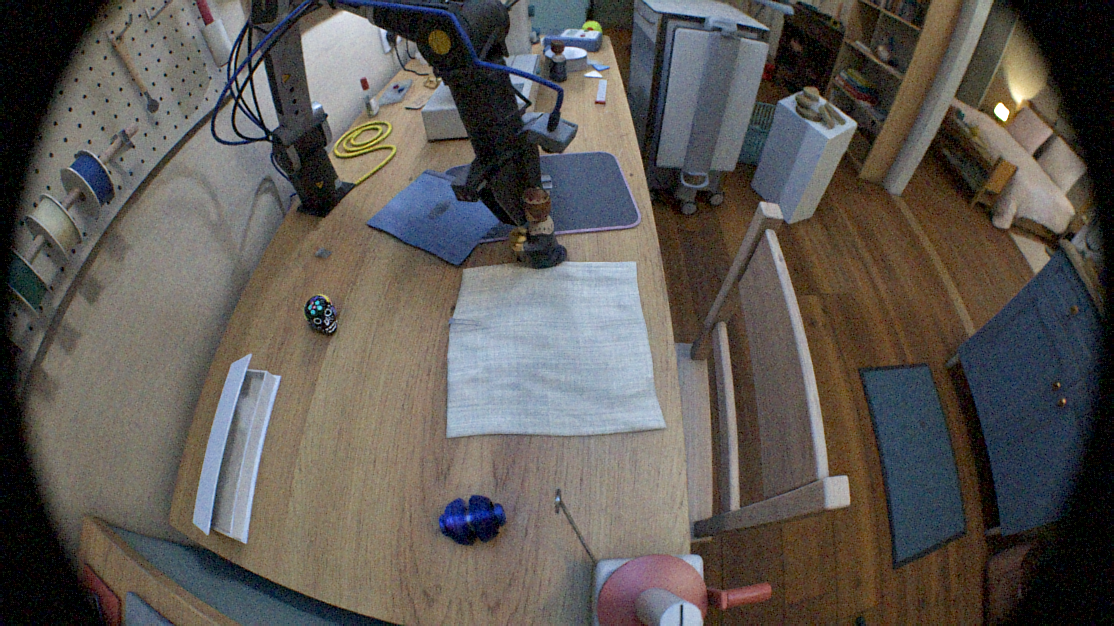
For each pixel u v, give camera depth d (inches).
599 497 13.28
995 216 69.35
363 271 19.73
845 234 63.36
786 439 13.76
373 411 15.25
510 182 15.32
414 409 15.33
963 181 84.18
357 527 12.39
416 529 12.53
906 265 58.97
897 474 36.94
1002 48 65.31
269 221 22.33
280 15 10.13
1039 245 67.31
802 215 63.56
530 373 16.17
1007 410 28.89
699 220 64.40
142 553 6.97
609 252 19.93
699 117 47.46
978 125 66.87
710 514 22.96
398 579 11.34
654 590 9.01
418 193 23.01
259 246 21.52
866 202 69.99
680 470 13.70
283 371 16.27
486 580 11.52
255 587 10.82
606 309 17.85
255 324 17.92
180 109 11.80
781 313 15.65
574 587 11.37
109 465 8.45
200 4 9.59
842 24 73.94
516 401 15.44
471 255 20.05
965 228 67.95
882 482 37.00
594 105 29.57
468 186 13.22
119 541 6.20
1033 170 61.18
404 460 14.08
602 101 29.32
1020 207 62.30
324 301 16.93
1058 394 19.23
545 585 11.43
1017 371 27.93
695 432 26.43
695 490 24.02
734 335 51.30
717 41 37.58
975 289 55.29
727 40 37.24
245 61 9.16
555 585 11.43
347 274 19.67
